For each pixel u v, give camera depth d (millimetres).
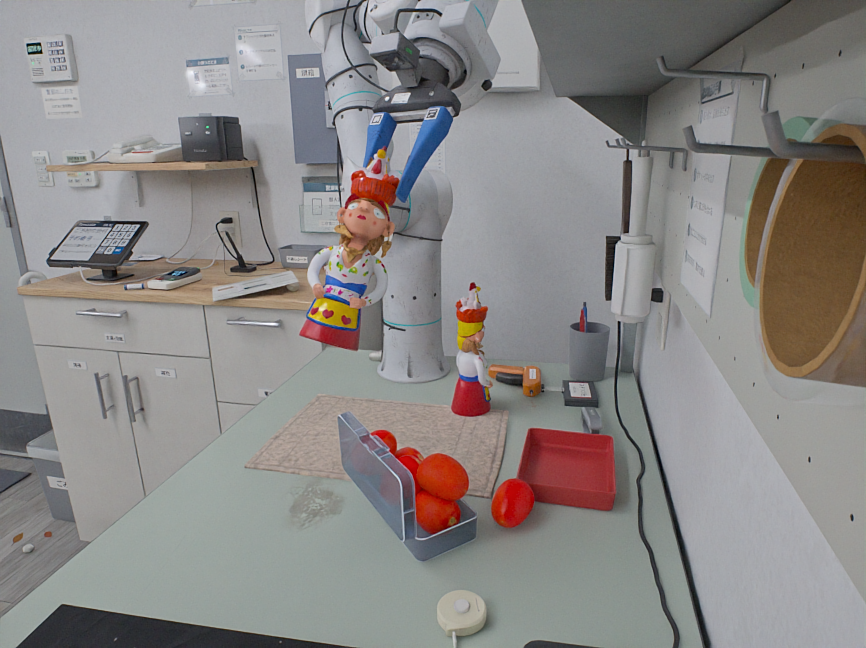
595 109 1107
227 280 1658
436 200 1119
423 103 687
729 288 472
